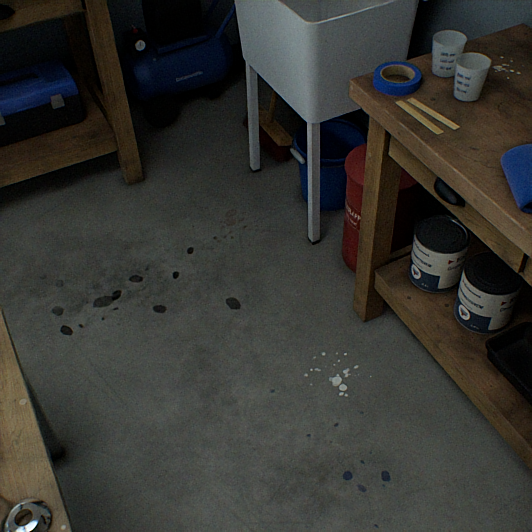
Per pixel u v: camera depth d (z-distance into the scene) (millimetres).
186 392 2067
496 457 1885
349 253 2346
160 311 2291
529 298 1953
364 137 2506
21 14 2155
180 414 2015
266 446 1933
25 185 2784
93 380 2110
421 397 2026
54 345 2210
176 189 2733
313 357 2140
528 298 1953
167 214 2631
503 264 1826
